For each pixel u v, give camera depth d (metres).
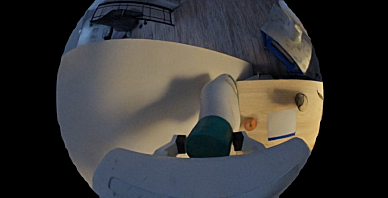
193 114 0.312
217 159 0.071
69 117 0.075
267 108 0.504
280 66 0.996
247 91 0.568
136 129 0.184
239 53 1.337
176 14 1.826
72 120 0.081
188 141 0.105
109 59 0.142
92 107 0.121
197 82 0.326
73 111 0.086
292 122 0.390
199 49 0.337
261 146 0.080
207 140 0.096
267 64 1.119
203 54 0.354
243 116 0.611
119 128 0.158
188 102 0.296
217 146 0.094
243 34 1.214
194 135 0.100
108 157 0.068
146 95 0.203
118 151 0.080
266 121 0.517
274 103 0.471
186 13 1.680
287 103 0.413
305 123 0.310
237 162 0.063
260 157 0.060
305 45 0.271
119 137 0.156
